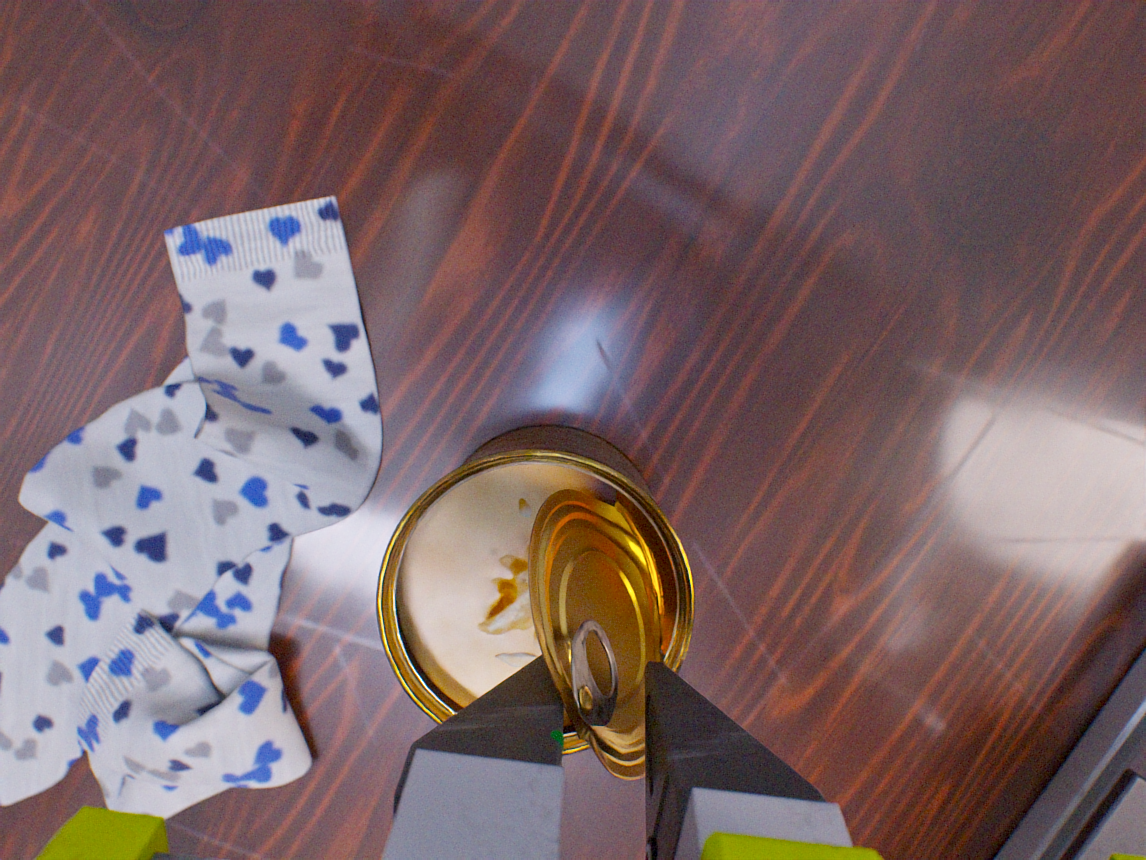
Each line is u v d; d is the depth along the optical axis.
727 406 0.274
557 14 0.260
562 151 0.265
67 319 0.272
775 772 0.130
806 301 0.270
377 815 0.293
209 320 0.269
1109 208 0.266
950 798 0.291
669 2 0.259
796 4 0.259
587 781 0.291
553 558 0.164
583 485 0.205
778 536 0.280
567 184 0.266
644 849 0.294
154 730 0.256
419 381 0.274
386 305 0.271
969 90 0.262
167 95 0.263
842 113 0.263
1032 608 0.282
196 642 0.274
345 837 0.294
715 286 0.270
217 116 0.264
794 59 0.261
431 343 0.273
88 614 0.281
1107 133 0.263
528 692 0.149
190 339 0.267
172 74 0.262
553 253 0.269
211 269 0.268
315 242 0.266
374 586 0.283
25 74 0.263
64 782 0.292
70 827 0.102
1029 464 0.276
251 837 0.294
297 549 0.281
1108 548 0.280
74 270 0.270
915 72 0.261
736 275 0.269
